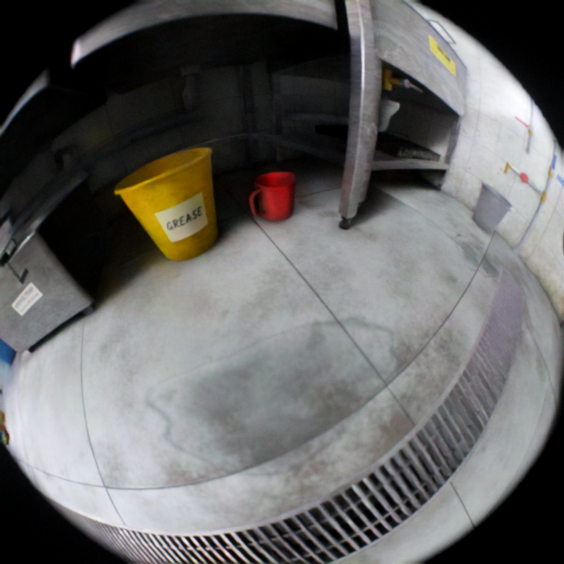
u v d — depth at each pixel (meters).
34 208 0.328
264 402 0.264
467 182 0.616
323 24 0.110
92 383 0.259
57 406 0.192
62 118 0.137
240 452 0.212
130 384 0.272
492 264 0.409
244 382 0.285
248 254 0.472
